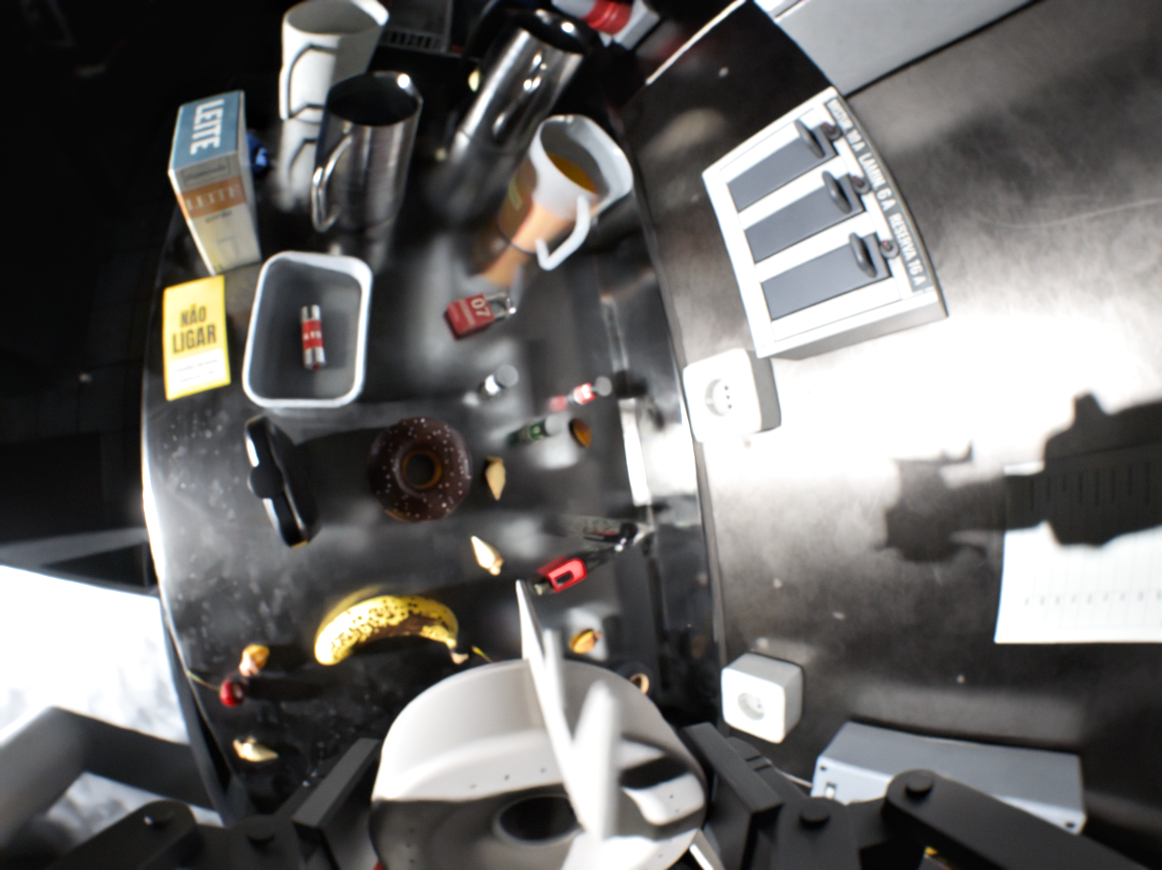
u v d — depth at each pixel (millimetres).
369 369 363
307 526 220
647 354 487
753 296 293
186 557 242
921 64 150
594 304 527
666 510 486
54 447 515
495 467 409
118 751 156
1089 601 104
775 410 354
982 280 181
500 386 383
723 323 408
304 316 311
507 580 409
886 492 275
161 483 237
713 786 55
